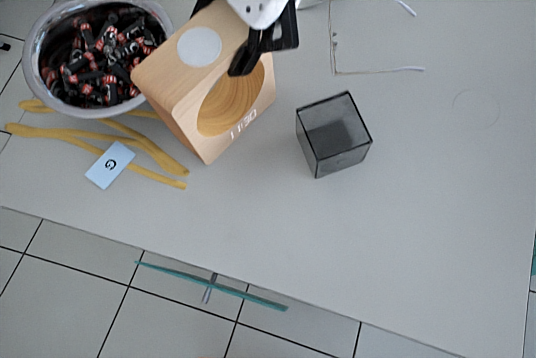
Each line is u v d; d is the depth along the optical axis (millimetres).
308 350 1263
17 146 583
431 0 631
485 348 477
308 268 512
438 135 562
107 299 1339
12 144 584
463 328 484
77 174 566
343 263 512
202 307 1317
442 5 628
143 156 570
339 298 499
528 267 503
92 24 594
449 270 505
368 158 555
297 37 385
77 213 548
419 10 627
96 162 568
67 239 1407
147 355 1280
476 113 569
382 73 596
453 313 489
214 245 526
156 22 562
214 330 1293
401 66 598
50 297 1349
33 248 1403
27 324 1327
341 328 1279
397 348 1256
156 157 567
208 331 1293
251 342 1278
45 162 573
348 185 544
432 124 567
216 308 1314
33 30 550
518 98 574
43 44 557
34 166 572
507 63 591
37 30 552
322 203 538
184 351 1278
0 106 1580
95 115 509
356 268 510
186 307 1319
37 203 555
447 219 525
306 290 504
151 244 530
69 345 1301
